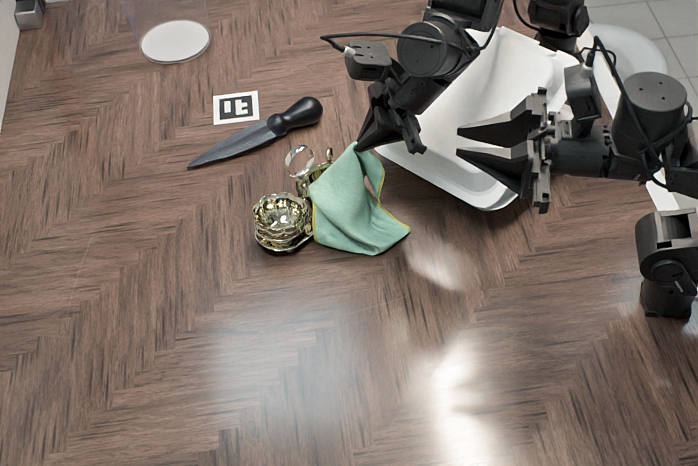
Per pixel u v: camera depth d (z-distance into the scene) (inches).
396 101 44.16
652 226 41.99
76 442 42.26
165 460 41.34
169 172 53.88
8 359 45.64
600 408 41.66
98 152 55.46
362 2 64.09
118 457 41.60
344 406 42.60
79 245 50.47
